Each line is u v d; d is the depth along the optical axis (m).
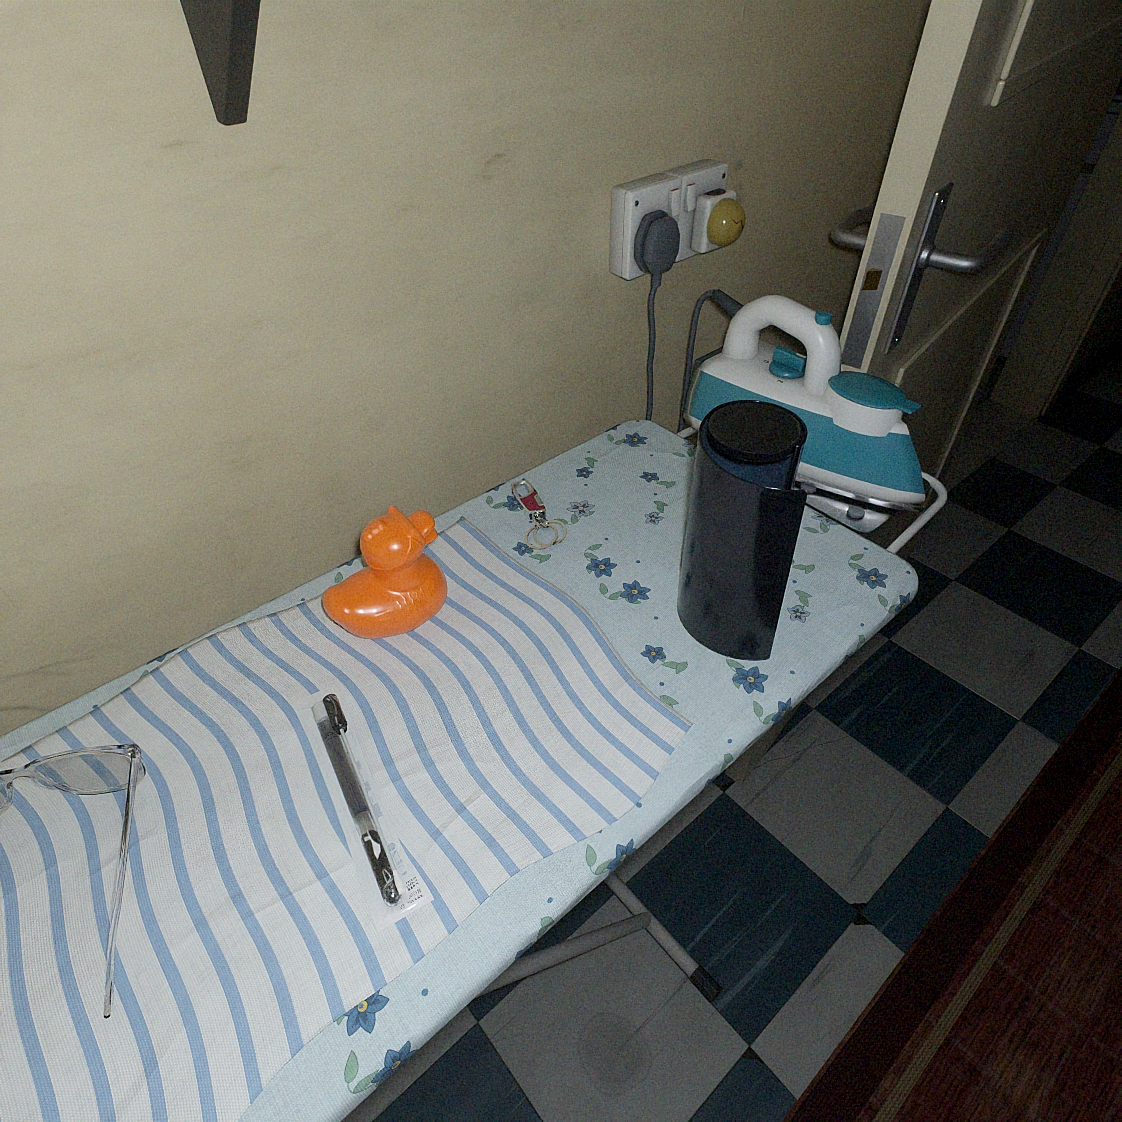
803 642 0.548
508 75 0.585
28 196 0.430
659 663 0.536
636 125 0.695
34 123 0.416
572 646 0.548
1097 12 0.876
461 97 0.569
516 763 0.476
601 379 0.852
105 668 0.622
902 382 0.926
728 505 0.446
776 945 1.211
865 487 0.679
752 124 0.799
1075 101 1.002
